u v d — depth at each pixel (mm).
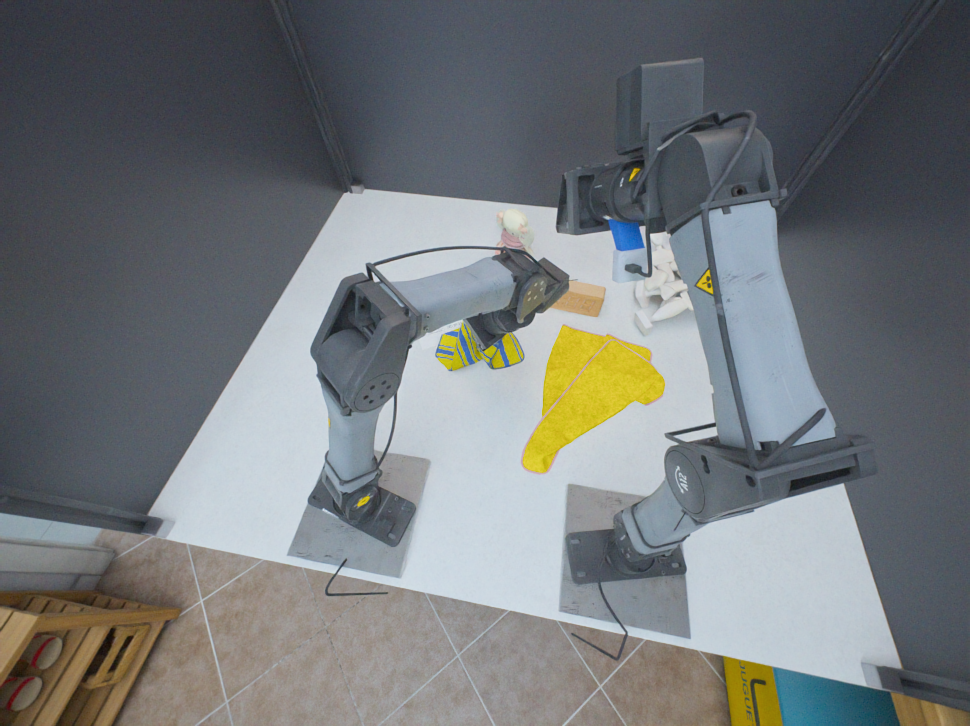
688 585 624
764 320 262
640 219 381
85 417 573
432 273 1004
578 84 861
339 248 1059
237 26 737
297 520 684
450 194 1163
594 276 991
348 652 1216
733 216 265
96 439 592
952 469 537
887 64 728
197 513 693
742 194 275
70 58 500
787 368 259
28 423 509
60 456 549
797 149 897
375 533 645
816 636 587
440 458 741
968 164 573
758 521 674
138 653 1179
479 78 885
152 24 590
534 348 874
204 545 665
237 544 665
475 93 913
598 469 725
